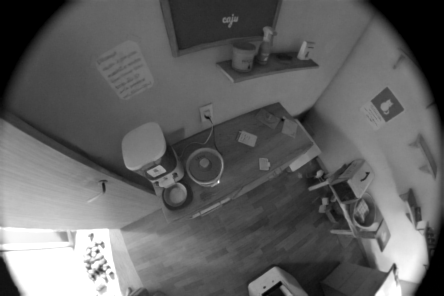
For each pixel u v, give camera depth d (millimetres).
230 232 1427
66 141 390
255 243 1385
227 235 1418
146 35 270
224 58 471
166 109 588
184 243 1391
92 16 143
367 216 1012
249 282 1174
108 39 221
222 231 1432
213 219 1472
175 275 1275
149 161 463
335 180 1069
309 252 1321
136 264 1296
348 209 1081
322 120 1318
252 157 820
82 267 1216
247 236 1411
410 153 512
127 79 365
